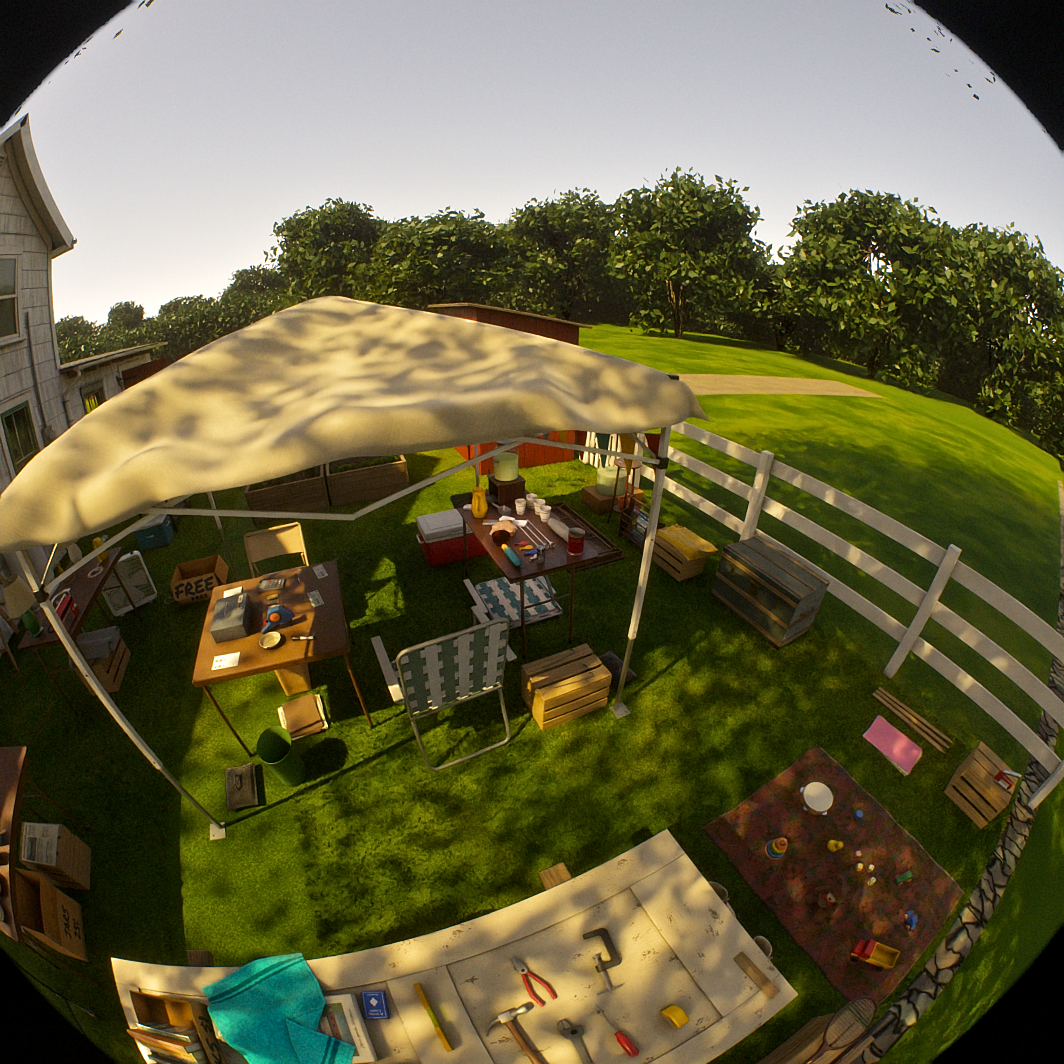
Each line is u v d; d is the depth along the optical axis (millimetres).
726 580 3291
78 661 1020
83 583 2270
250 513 1147
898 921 1066
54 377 3677
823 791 1836
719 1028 601
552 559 2662
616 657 2851
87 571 2407
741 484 3791
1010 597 1632
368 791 2020
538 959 870
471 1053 598
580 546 2677
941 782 1682
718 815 1870
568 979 812
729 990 706
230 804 1767
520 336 1653
